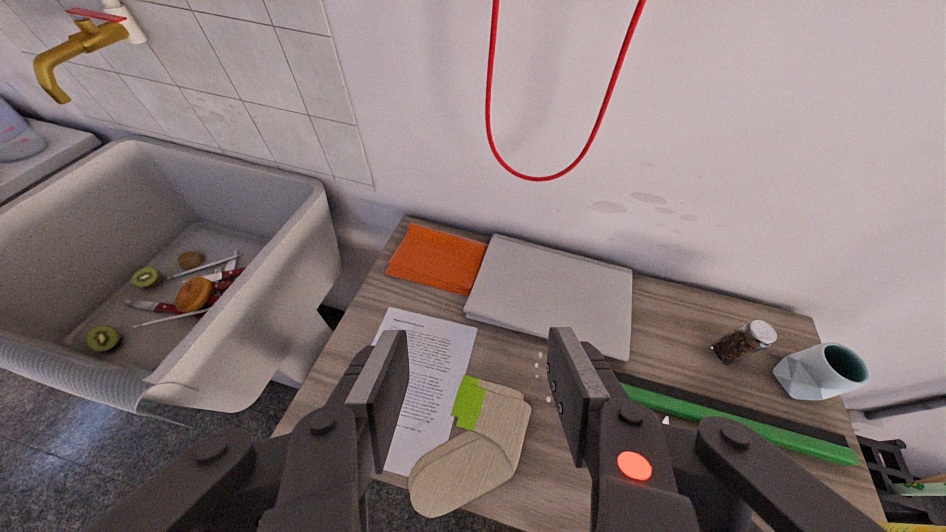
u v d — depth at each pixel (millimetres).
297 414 515
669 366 599
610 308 636
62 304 768
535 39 438
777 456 61
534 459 499
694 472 63
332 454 61
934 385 772
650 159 526
